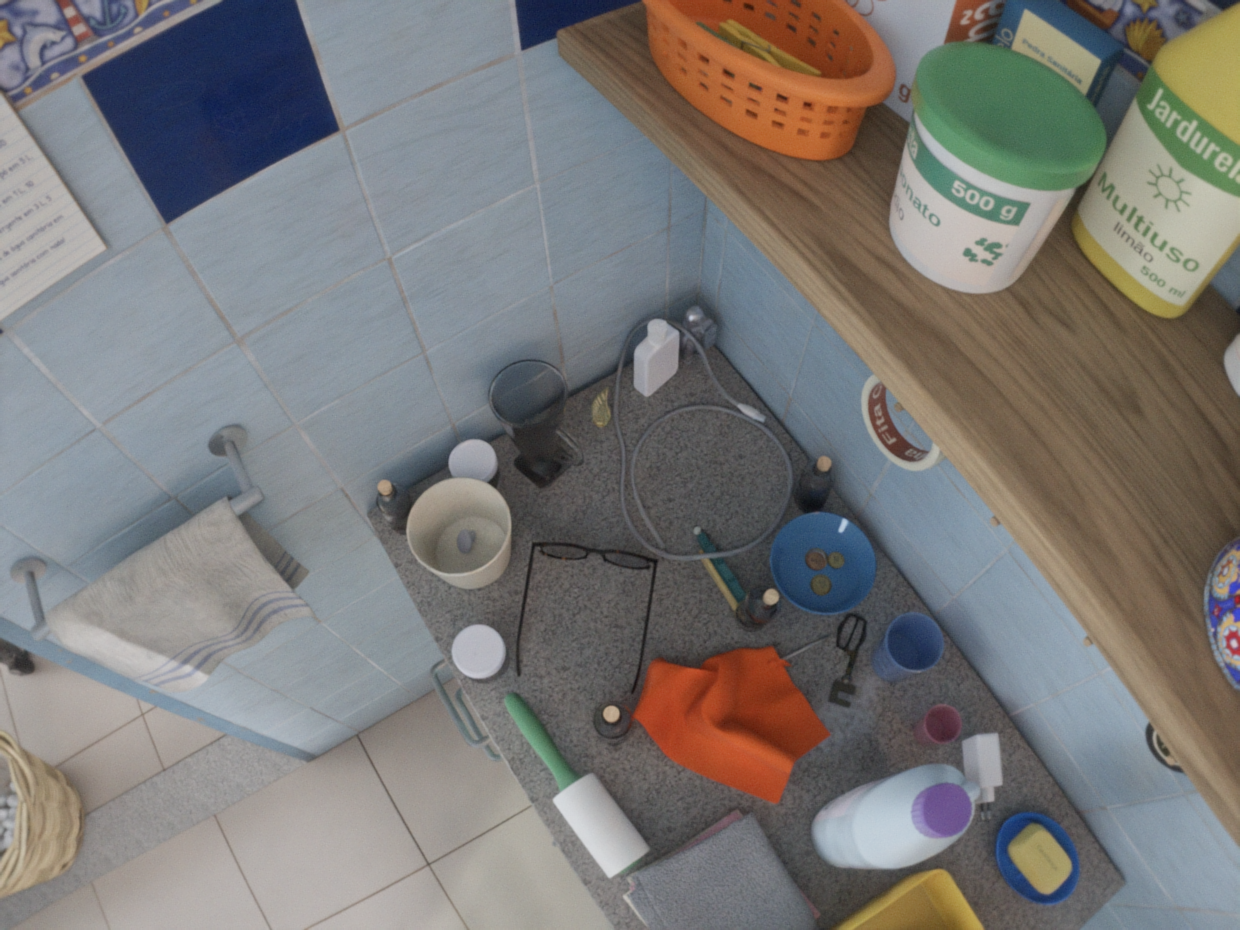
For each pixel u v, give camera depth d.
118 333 0.579
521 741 0.869
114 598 0.682
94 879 1.509
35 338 0.525
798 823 0.821
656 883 0.755
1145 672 0.298
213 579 0.755
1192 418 0.350
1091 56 0.338
